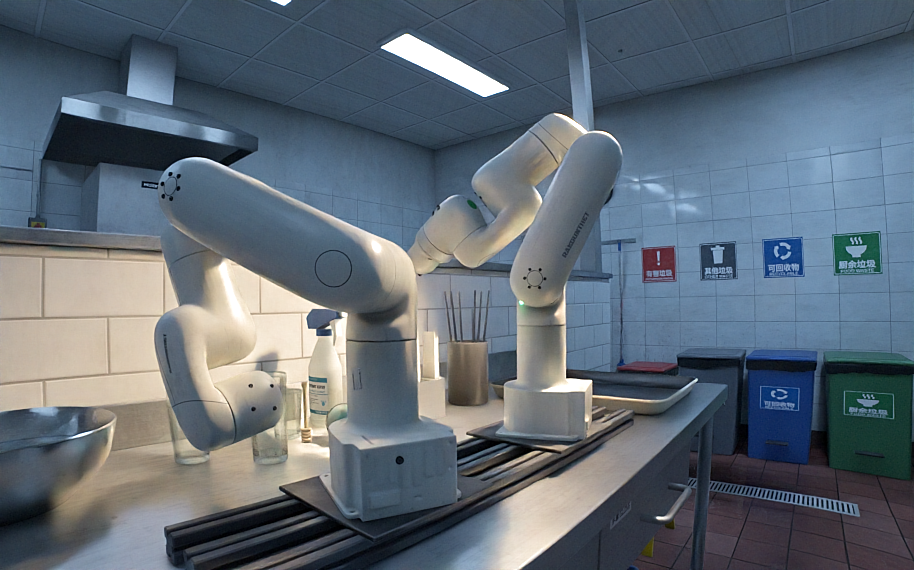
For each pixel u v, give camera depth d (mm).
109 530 452
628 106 4028
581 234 646
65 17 2478
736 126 3423
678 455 898
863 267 2856
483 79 3605
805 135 3090
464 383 1131
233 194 426
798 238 3138
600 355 2221
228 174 437
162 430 780
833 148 2971
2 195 2525
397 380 501
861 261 2864
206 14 2585
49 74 2701
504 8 2698
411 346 517
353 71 3507
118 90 2859
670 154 3792
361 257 413
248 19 2687
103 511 496
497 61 3397
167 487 582
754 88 3316
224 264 570
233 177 436
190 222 435
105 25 2582
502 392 1204
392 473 454
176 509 517
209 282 545
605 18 2761
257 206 421
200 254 548
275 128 4012
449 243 798
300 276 413
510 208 758
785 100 3171
